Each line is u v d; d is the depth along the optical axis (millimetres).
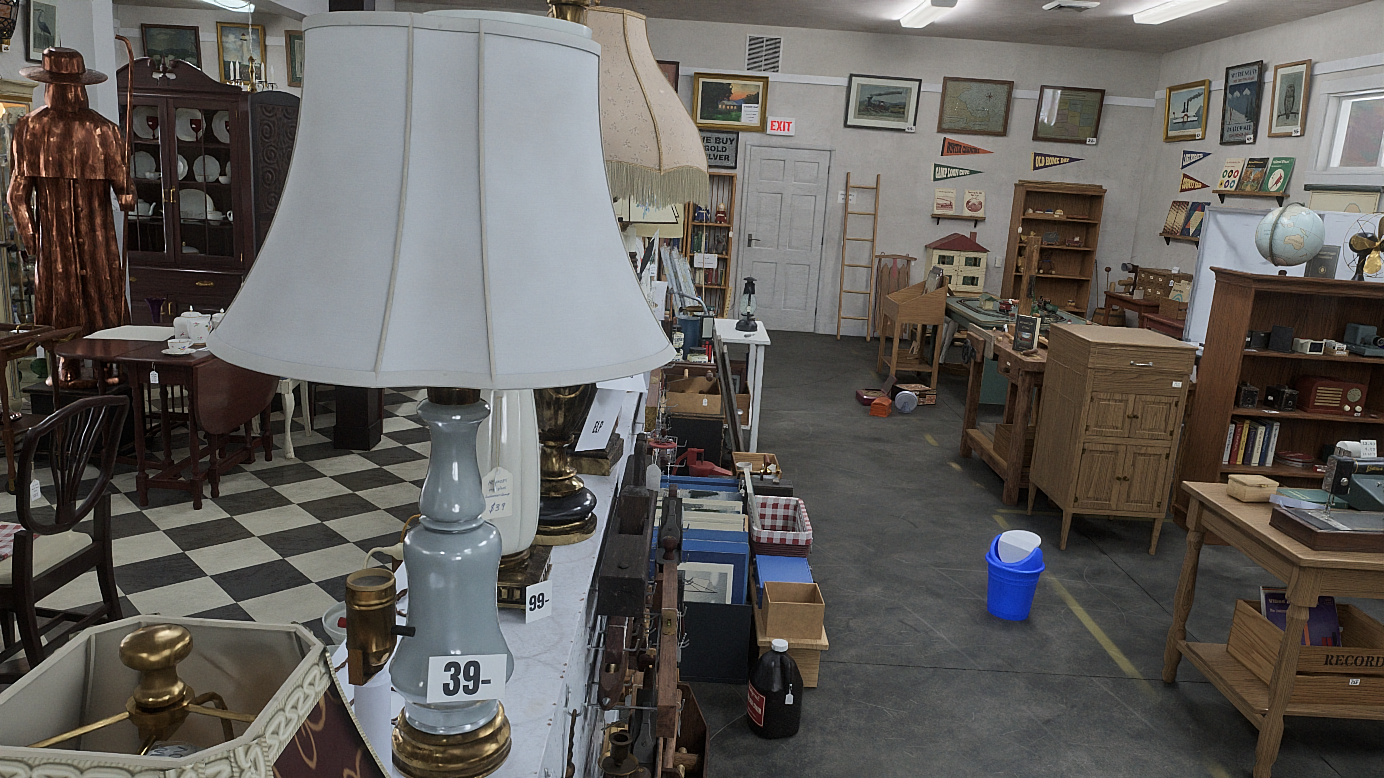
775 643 2999
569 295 835
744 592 3344
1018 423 5276
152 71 6529
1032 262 6011
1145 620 4010
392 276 780
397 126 792
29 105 5472
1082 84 10316
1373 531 2797
